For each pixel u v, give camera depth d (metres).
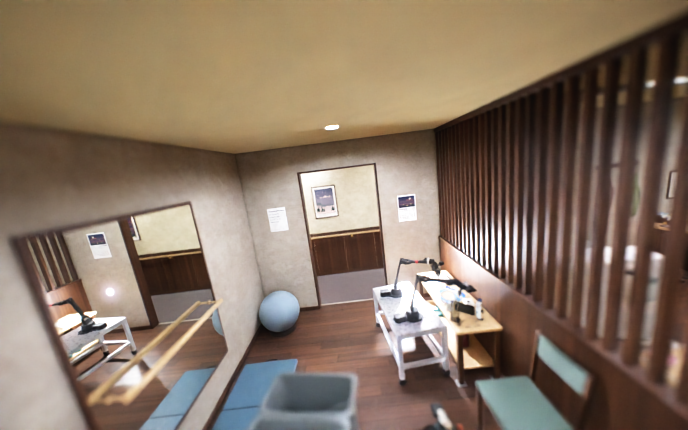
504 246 2.218
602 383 1.382
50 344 1.210
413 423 2.073
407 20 0.730
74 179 1.405
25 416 1.093
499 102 1.979
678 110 3.433
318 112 1.707
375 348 2.979
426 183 3.604
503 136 2.030
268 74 0.986
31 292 1.163
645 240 1.118
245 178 3.568
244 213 3.579
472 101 1.977
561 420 1.530
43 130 1.287
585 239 1.444
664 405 1.099
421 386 2.403
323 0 0.601
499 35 0.899
